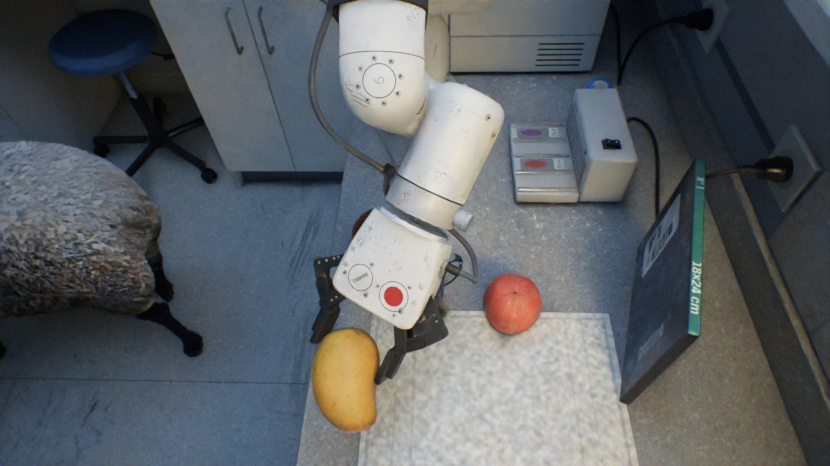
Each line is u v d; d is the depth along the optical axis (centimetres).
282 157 201.9
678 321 58.2
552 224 90.6
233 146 198.3
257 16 152.2
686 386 73.2
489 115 50.3
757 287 77.4
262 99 180.3
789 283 72.0
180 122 245.4
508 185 96.1
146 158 219.3
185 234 206.2
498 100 110.2
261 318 183.3
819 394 64.7
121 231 137.5
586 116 90.2
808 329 68.2
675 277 63.5
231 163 205.5
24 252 123.8
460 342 77.7
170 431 161.3
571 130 96.2
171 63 246.1
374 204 94.4
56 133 215.7
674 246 67.5
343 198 95.5
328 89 176.0
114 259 135.5
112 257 134.9
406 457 68.4
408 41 45.0
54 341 180.6
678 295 60.6
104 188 136.4
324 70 170.2
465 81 114.3
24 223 123.5
